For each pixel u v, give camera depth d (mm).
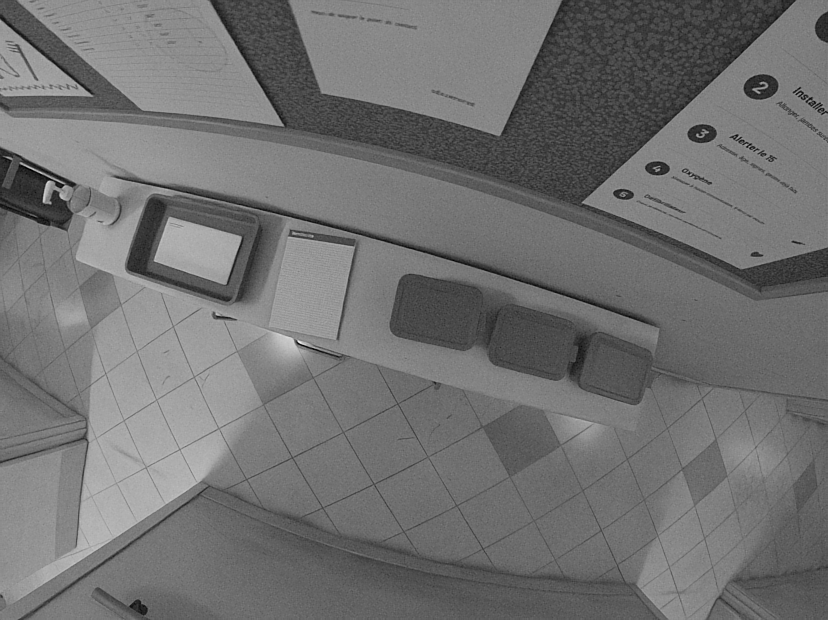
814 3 55
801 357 497
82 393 1530
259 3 154
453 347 592
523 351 592
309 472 1512
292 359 1555
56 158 645
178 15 161
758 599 1190
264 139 328
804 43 72
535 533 1488
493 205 397
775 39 79
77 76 241
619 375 589
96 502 1477
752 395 1539
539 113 200
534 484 1510
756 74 100
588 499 1501
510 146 249
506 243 514
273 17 165
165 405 1532
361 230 686
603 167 231
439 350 665
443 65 180
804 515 1461
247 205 719
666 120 160
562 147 227
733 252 257
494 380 661
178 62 215
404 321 596
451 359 664
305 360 1555
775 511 1472
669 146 177
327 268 669
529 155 252
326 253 672
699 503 1490
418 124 255
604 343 595
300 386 1545
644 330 669
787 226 184
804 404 1395
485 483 1511
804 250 196
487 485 1510
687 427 1528
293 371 1550
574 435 1529
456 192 392
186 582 867
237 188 604
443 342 593
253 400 1538
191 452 1514
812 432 1513
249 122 310
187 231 676
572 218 317
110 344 1555
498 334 594
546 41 143
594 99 170
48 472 1214
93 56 204
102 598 592
